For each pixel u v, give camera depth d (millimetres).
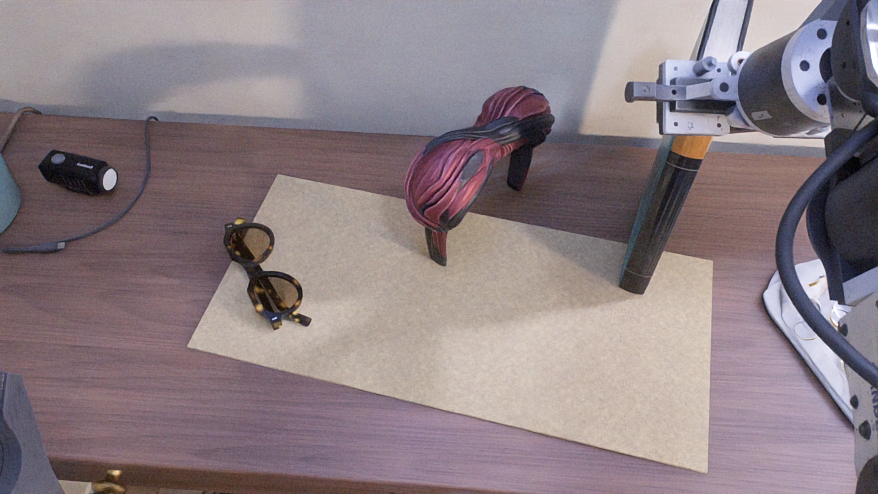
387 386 611
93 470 673
